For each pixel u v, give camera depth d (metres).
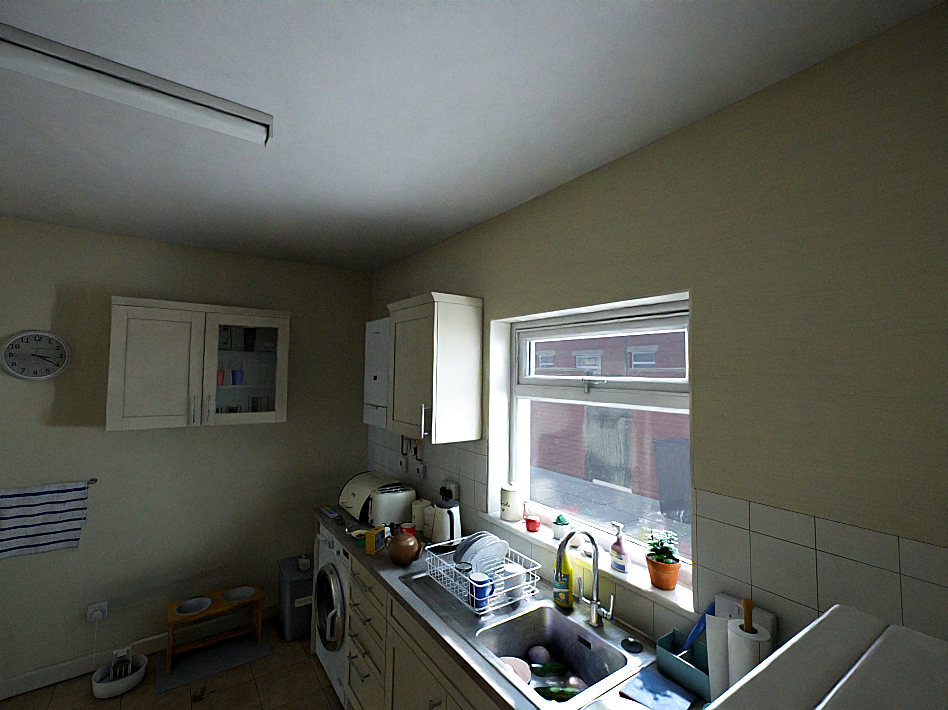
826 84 1.165
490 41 1.110
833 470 1.118
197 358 2.732
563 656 1.606
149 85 1.262
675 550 1.522
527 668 1.499
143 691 2.490
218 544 3.041
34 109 1.460
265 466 3.219
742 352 1.299
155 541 2.845
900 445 1.022
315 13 1.037
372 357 2.878
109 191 2.109
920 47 1.027
